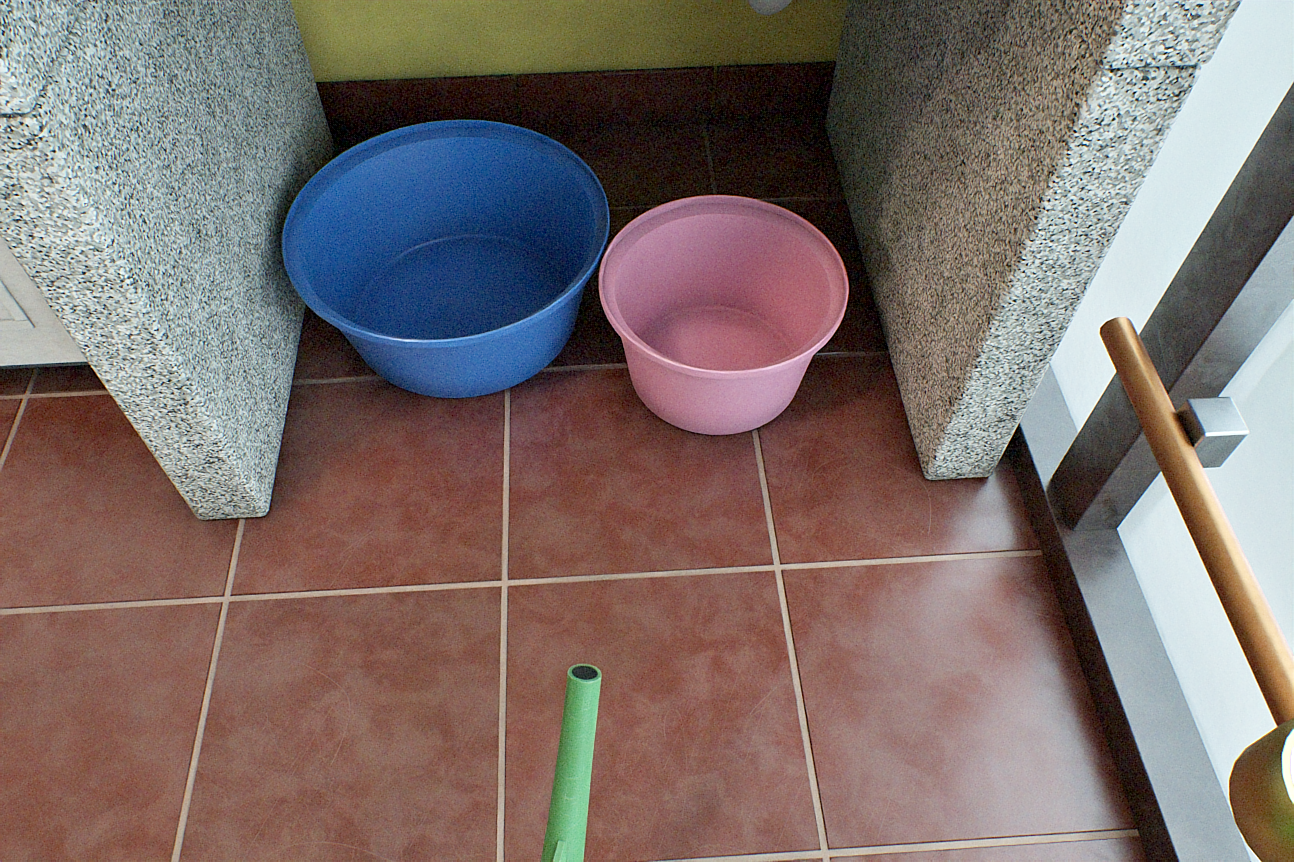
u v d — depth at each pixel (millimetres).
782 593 910
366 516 959
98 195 657
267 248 994
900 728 834
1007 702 847
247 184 945
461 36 1210
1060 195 684
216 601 908
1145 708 797
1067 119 647
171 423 828
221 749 826
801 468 989
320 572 923
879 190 1073
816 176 1250
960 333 857
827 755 821
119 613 900
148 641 884
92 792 806
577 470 989
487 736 832
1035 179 698
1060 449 947
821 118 1319
